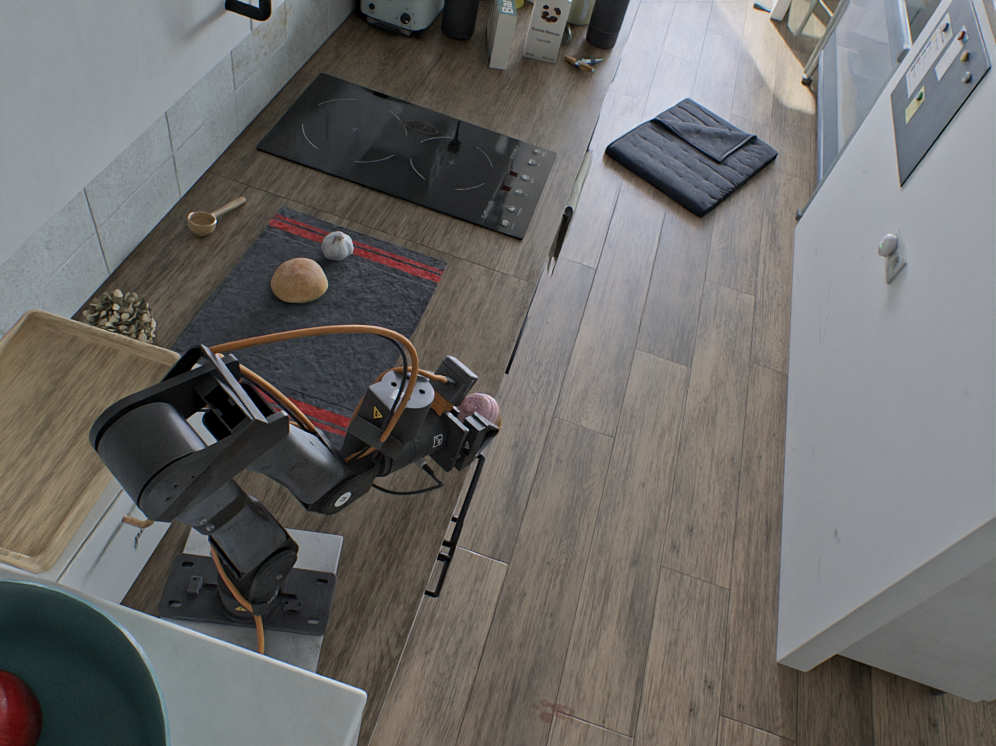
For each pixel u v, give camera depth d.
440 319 1.242
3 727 0.431
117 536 0.804
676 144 3.247
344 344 1.167
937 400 1.640
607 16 1.815
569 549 2.044
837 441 2.055
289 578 0.912
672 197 3.070
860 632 1.743
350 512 1.006
